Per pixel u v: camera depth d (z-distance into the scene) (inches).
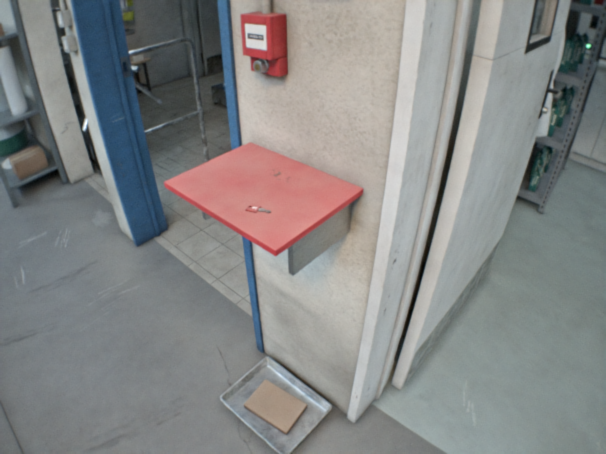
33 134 127.87
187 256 84.12
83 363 61.43
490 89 30.28
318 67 29.86
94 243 87.90
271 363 61.30
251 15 29.25
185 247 86.56
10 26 93.97
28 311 70.26
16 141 118.09
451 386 57.97
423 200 34.86
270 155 37.70
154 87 186.20
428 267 42.84
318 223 29.32
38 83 92.87
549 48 44.28
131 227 83.45
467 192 37.19
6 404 53.29
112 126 70.51
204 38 185.12
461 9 24.66
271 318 56.39
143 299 73.92
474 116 31.41
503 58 30.02
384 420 54.06
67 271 80.05
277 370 60.91
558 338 63.66
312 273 43.75
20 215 98.01
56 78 94.51
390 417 54.40
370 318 39.56
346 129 30.98
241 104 38.43
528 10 31.00
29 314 69.64
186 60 193.27
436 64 25.76
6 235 90.64
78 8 55.76
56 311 70.67
